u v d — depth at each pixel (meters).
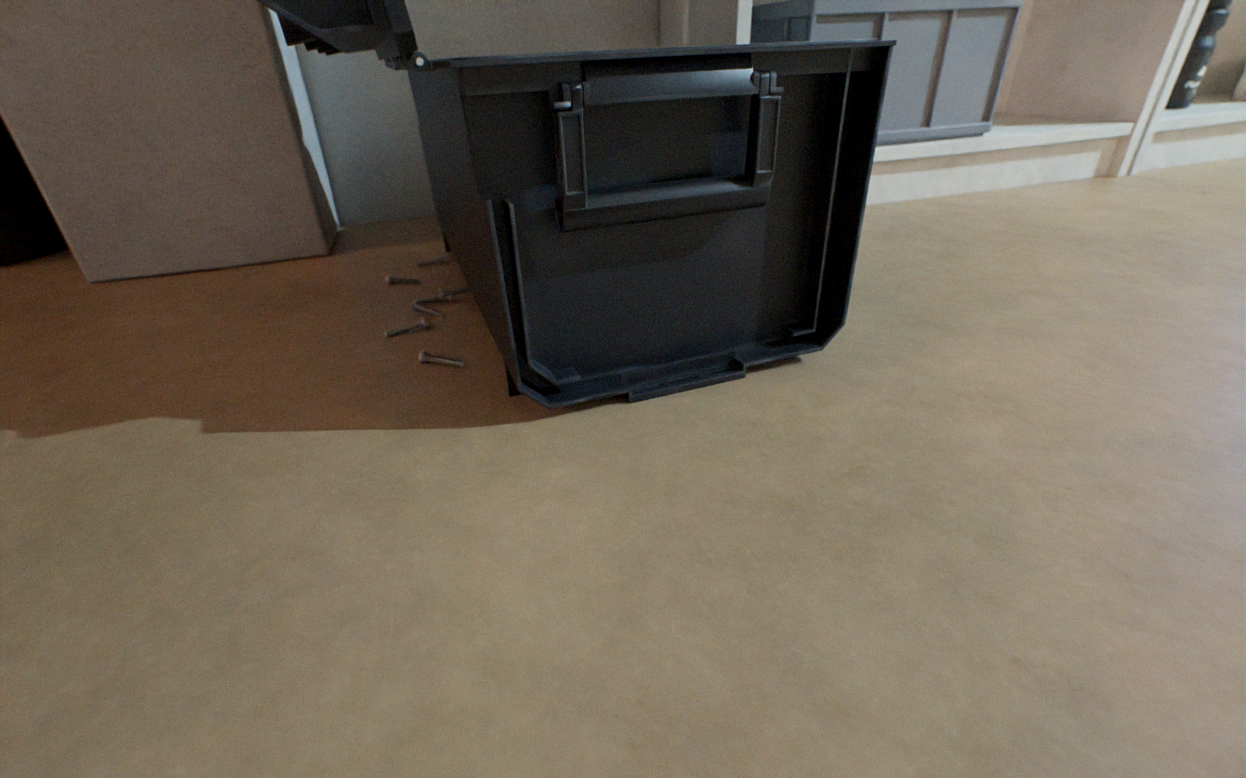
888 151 0.930
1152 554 0.308
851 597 0.292
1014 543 0.318
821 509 0.348
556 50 0.984
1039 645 0.265
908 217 0.906
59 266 0.861
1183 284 0.626
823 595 0.294
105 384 0.525
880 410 0.438
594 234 0.419
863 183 0.446
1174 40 0.988
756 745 0.232
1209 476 0.359
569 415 0.450
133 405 0.490
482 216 0.388
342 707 0.252
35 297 0.742
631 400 0.460
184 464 0.413
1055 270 0.680
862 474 0.374
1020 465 0.375
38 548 0.345
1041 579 0.296
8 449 0.439
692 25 0.890
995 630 0.272
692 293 0.468
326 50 0.569
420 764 0.230
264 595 0.307
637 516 0.350
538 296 0.426
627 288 0.447
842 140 0.452
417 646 0.277
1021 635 0.269
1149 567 0.301
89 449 0.434
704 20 0.853
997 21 0.905
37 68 0.672
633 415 0.446
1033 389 0.455
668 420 0.438
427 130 0.664
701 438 0.416
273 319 0.645
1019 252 0.741
